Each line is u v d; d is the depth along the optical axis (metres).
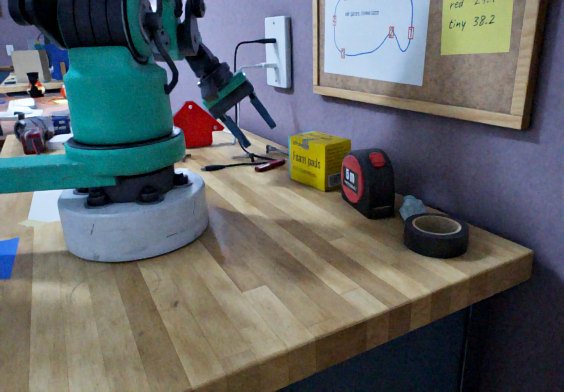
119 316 0.311
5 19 5.019
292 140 0.572
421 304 0.323
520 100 0.369
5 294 0.345
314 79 0.648
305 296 0.326
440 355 0.397
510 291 0.427
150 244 0.387
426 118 0.483
